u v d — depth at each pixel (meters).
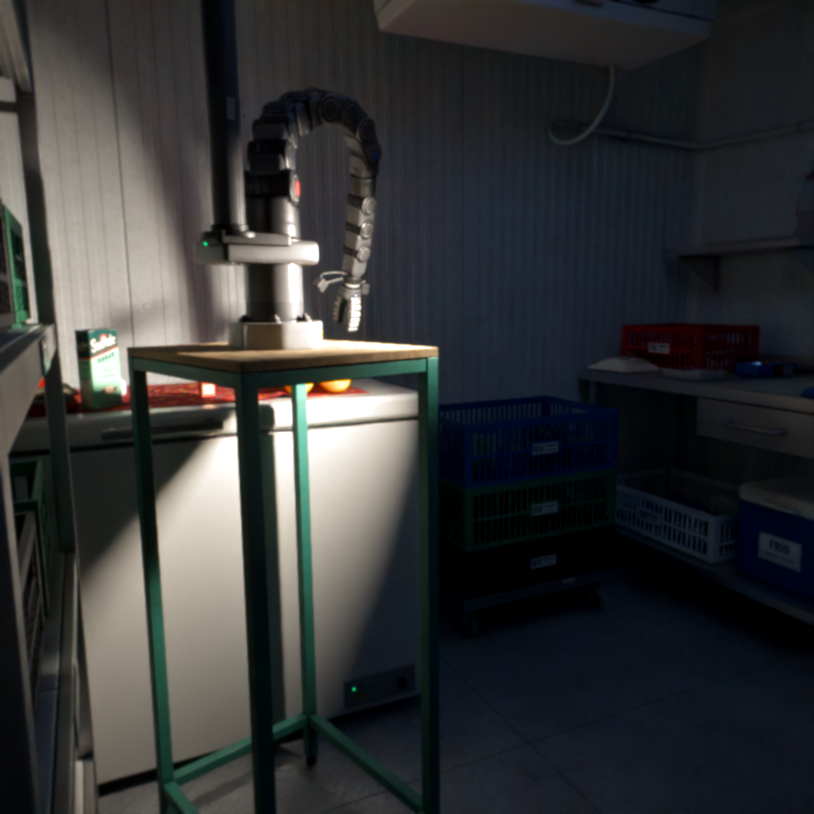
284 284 1.192
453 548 2.236
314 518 1.685
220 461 1.570
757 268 2.754
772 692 1.966
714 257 2.903
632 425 3.014
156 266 2.114
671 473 3.017
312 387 1.891
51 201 1.973
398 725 1.828
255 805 1.084
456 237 2.528
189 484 1.548
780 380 2.323
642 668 2.094
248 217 1.179
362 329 2.423
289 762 1.689
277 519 1.646
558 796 1.565
